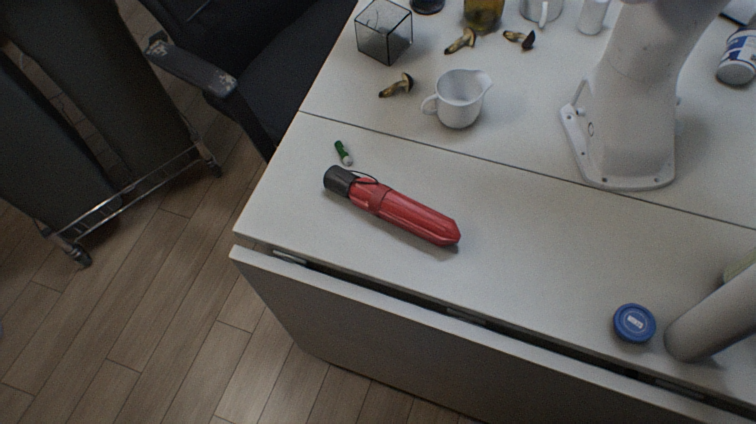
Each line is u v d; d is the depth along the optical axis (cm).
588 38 101.5
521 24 104.5
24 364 155.8
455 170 89.4
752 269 54.4
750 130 89.0
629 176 85.0
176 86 204.1
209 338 155.3
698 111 91.6
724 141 88.3
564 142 90.5
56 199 146.3
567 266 79.8
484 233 83.4
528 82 97.4
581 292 77.7
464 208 85.8
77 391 150.8
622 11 74.8
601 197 84.9
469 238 83.1
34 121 127.3
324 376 147.7
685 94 93.5
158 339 156.3
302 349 139.2
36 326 161.1
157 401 147.8
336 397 144.8
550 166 88.4
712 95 93.0
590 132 87.3
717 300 60.2
